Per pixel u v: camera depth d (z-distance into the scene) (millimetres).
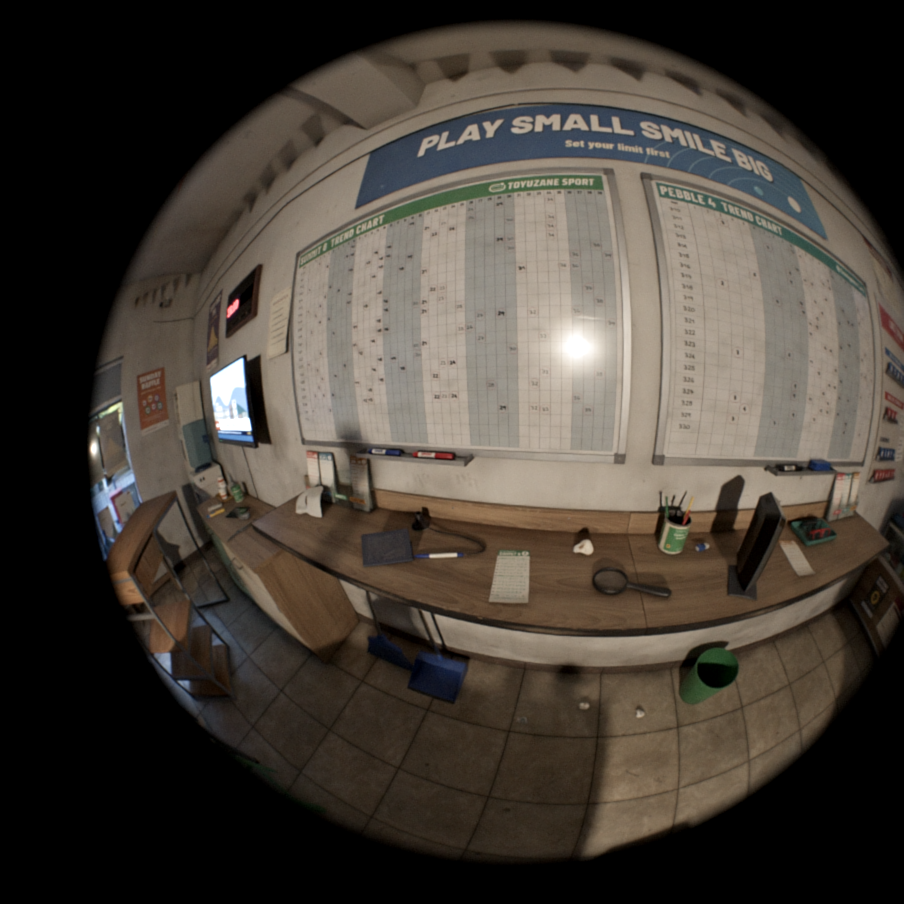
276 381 867
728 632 786
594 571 581
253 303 753
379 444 798
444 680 969
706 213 402
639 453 662
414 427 754
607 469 692
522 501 771
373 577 545
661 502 686
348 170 523
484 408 695
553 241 533
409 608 1081
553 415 664
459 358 669
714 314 498
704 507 661
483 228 550
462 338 652
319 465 926
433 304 638
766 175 235
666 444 624
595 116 342
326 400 803
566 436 673
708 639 817
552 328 603
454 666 1004
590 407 640
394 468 834
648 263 514
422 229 574
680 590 473
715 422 577
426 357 685
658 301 540
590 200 473
